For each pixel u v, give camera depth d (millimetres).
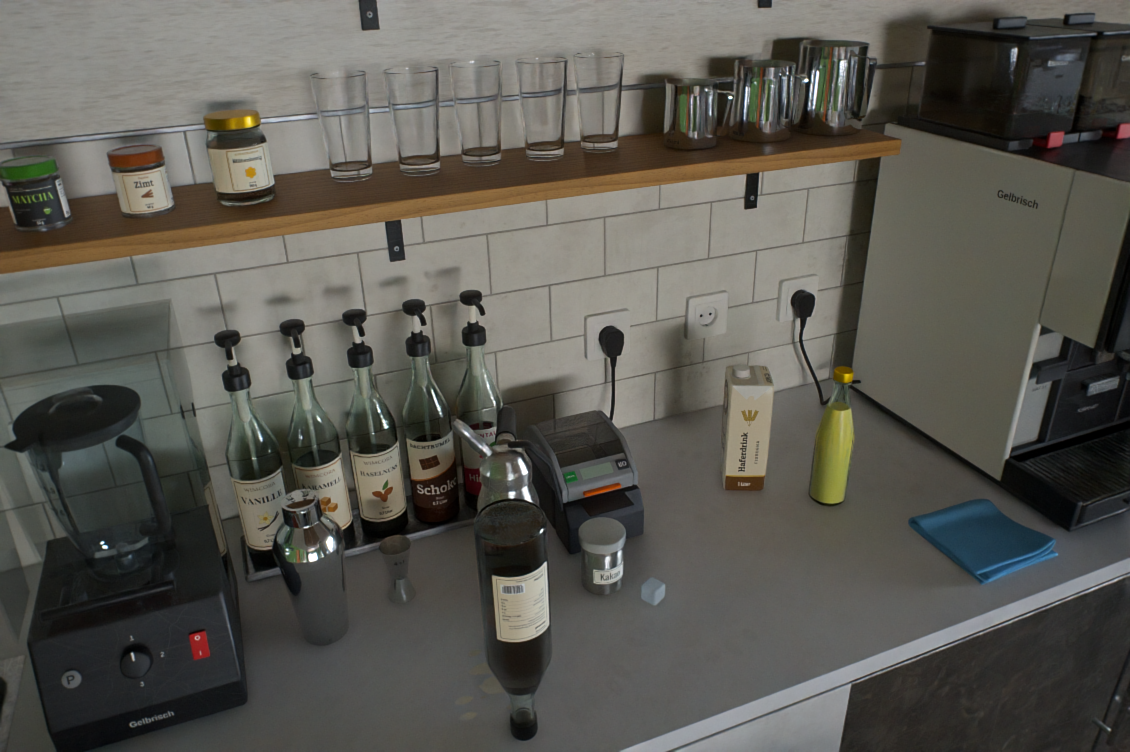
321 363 1325
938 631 1115
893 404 1583
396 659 1094
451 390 1432
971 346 1381
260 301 1249
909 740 1215
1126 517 1320
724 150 1252
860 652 1086
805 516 1345
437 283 1344
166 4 1052
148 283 1180
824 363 1737
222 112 1034
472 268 1356
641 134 1372
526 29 1234
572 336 1481
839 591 1189
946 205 1373
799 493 1401
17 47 1011
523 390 1487
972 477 1430
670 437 1569
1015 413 1324
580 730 989
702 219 1483
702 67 1364
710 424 1607
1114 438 1426
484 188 1087
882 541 1284
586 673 1066
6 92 1025
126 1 1034
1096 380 1352
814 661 1074
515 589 847
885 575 1216
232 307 1237
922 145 1396
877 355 1599
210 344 1247
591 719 1002
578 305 1459
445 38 1196
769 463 1483
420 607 1180
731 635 1119
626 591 1200
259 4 1091
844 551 1266
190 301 1211
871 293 1581
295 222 1007
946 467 1458
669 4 1300
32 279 1121
